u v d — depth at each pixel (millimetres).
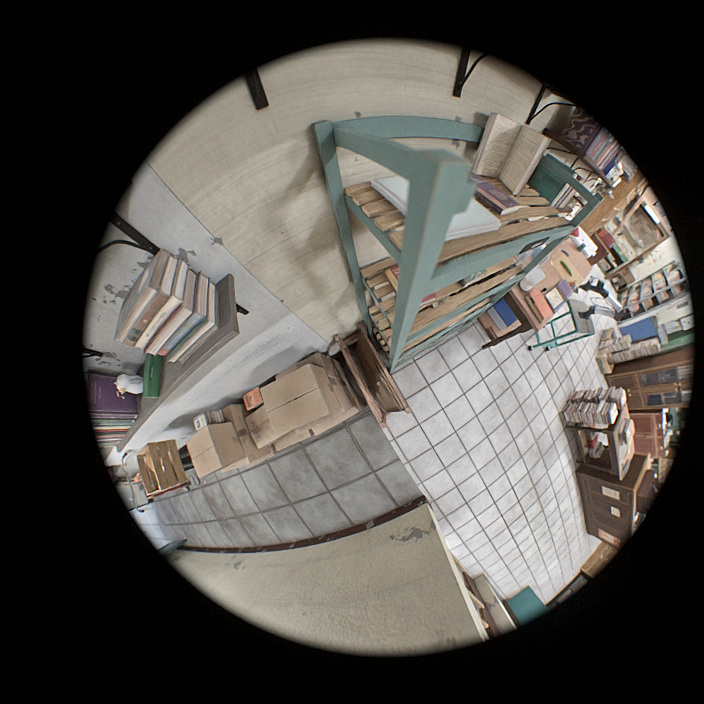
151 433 530
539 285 989
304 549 942
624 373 1218
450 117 215
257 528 1075
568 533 938
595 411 997
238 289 429
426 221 127
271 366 1032
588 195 235
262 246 369
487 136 246
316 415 752
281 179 244
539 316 887
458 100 164
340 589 472
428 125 219
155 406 248
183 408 669
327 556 823
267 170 207
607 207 823
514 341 1740
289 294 609
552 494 1207
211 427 696
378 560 699
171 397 517
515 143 249
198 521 914
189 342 263
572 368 1660
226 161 136
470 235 284
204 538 825
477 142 282
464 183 96
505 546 1045
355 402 1282
